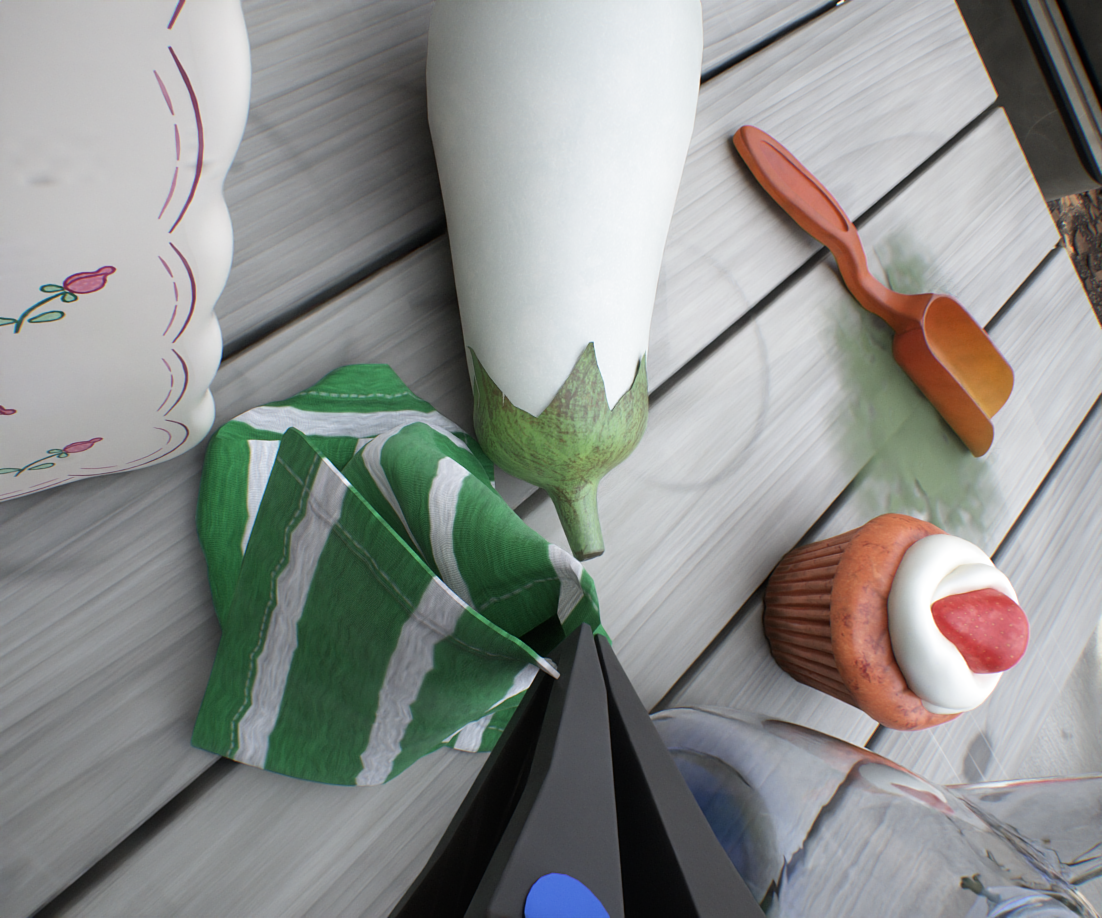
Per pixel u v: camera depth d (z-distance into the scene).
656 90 0.185
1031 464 0.387
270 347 0.207
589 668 0.114
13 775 0.171
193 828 0.187
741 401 0.291
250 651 0.169
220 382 0.200
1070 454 0.408
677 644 0.266
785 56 0.323
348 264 0.220
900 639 0.235
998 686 0.356
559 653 0.124
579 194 0.186
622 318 0.198
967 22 0.754
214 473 0.188
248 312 0.205
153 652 0.187
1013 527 0.380
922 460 0.341
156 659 0.187
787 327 0.308
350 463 0.187
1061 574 0.391
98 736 0.179
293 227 0.213
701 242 0.289
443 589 0.119
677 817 0.097
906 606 0.234
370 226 0.224
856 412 0.322
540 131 0.181
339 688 0.158
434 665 0.131
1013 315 0.392
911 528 0.255
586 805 0.089
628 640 0.256
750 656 0.282
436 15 0.194
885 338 0.336
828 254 0.327
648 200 0.194
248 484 0.191
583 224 0.188
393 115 0.231
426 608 0.123
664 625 0.264
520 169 0.185
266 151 0.212
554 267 0.190
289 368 0.209
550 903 0.073
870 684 0.241
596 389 0.196
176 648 0.189
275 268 0.210
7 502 0.175
